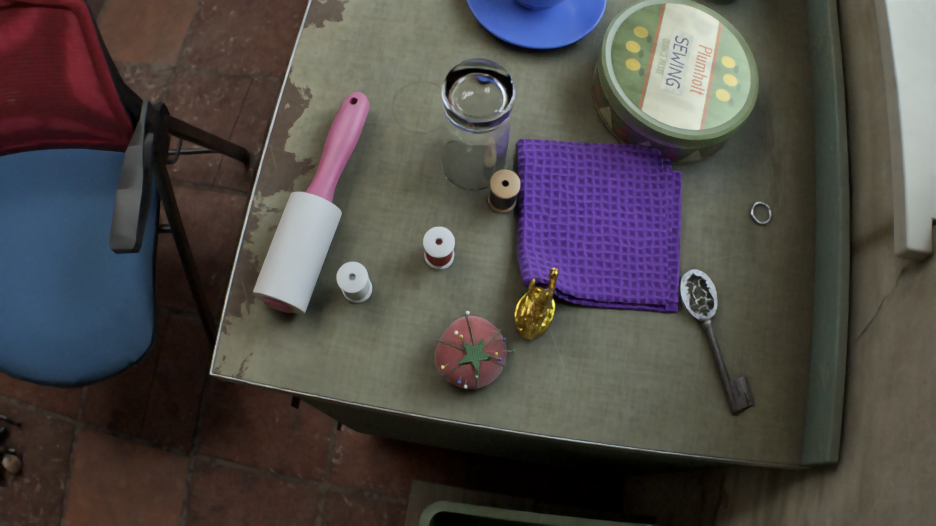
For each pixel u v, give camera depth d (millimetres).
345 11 813
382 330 716
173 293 1631
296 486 1525
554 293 712
